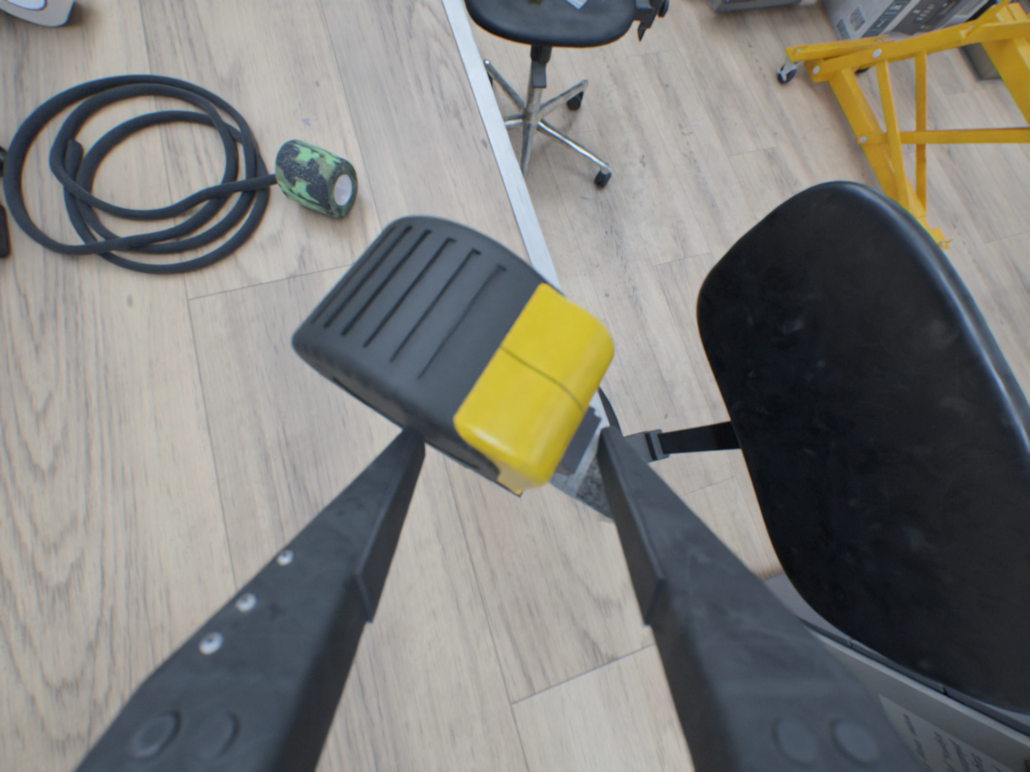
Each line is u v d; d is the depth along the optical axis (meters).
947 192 1.550
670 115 1.473
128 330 0.319
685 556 0.071
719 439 0.548
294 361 0.328
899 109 1.617
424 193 0.375
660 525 0.078
